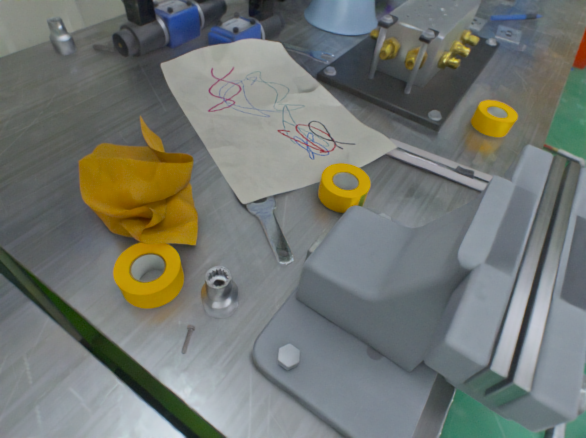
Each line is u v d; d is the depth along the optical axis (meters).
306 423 0.263
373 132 0.475
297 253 0.356
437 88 0.557
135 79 0.519
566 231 0.198
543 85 0.620
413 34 0.511
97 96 0.486
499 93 0.589
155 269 0.330
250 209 0.382
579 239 0.194
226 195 0.396
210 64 0.539
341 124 0.495
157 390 0.859
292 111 0.504
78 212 0.363
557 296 0.170
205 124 0.469
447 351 0.155
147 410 0.259
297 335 0.289
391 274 0.250
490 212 0.201
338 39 0.658
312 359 0.278
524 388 0.142
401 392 0.269
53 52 0.544
